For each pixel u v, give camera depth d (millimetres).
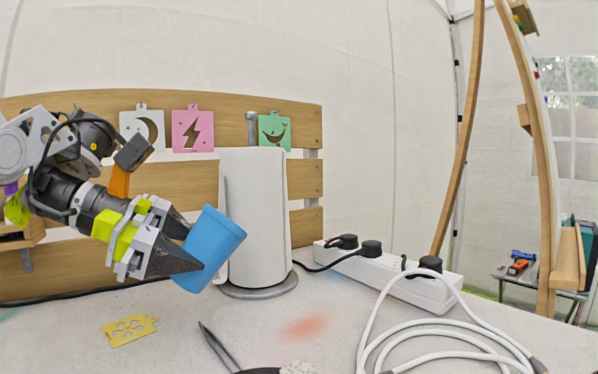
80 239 376
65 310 314
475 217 1570
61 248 356
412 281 358
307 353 273
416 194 1334
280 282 441
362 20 961
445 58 1415
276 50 766
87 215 222
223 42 666
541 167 372
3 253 287
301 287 442
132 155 251
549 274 356
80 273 379
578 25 740
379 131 1093
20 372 166
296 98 835
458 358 237
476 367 217
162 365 240
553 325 246
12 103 268
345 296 405
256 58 733
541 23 941
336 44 899
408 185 1276
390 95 1113
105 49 493
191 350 271
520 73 383
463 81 1492
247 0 679
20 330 235
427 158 1364
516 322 276
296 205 894
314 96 875
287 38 780
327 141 935
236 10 667
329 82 904
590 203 927
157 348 268
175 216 331
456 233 1672
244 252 405
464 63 1454
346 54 933
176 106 445
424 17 1244
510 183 1344
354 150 1018
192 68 633
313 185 655
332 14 869
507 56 1197
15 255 303
